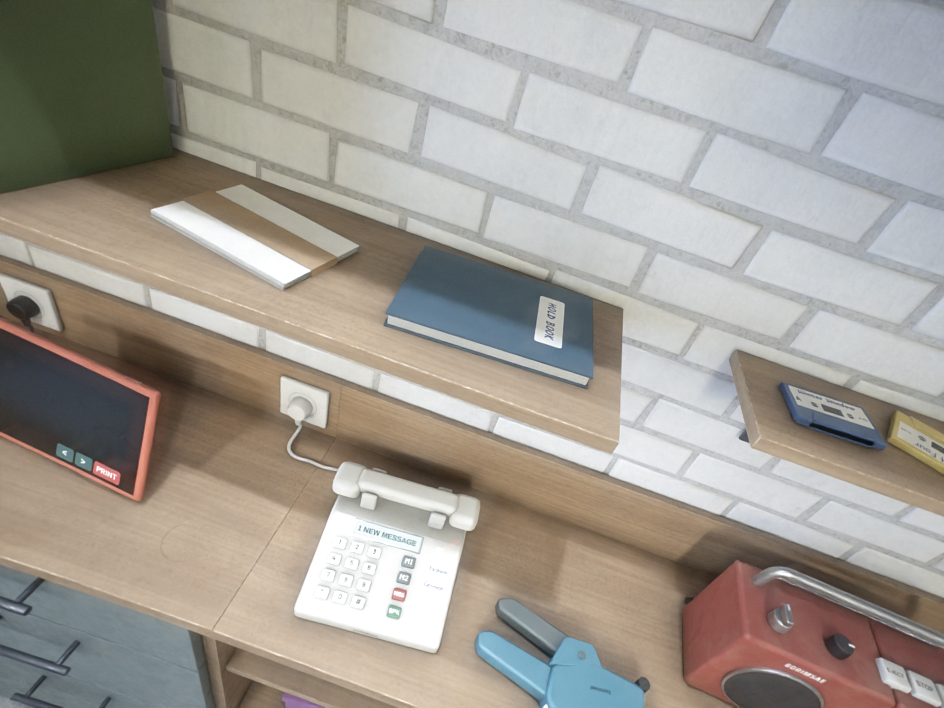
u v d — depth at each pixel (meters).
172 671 0.822
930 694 0.636
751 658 0.656
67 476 0.737
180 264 0.491
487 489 0.895
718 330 0.646
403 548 0.721
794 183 0.530
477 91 0.549
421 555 0.722
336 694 0.860
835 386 0.640
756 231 0.565
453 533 0.752
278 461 0.842
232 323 0.827
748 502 0.803
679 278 0.615
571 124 0.546
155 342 0.870
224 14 0.562
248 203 0.592
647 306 0.647
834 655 0.646
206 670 0.830
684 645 0.769
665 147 0.539
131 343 0.885
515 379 0.492
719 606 0.719
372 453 0.903
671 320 0.650
